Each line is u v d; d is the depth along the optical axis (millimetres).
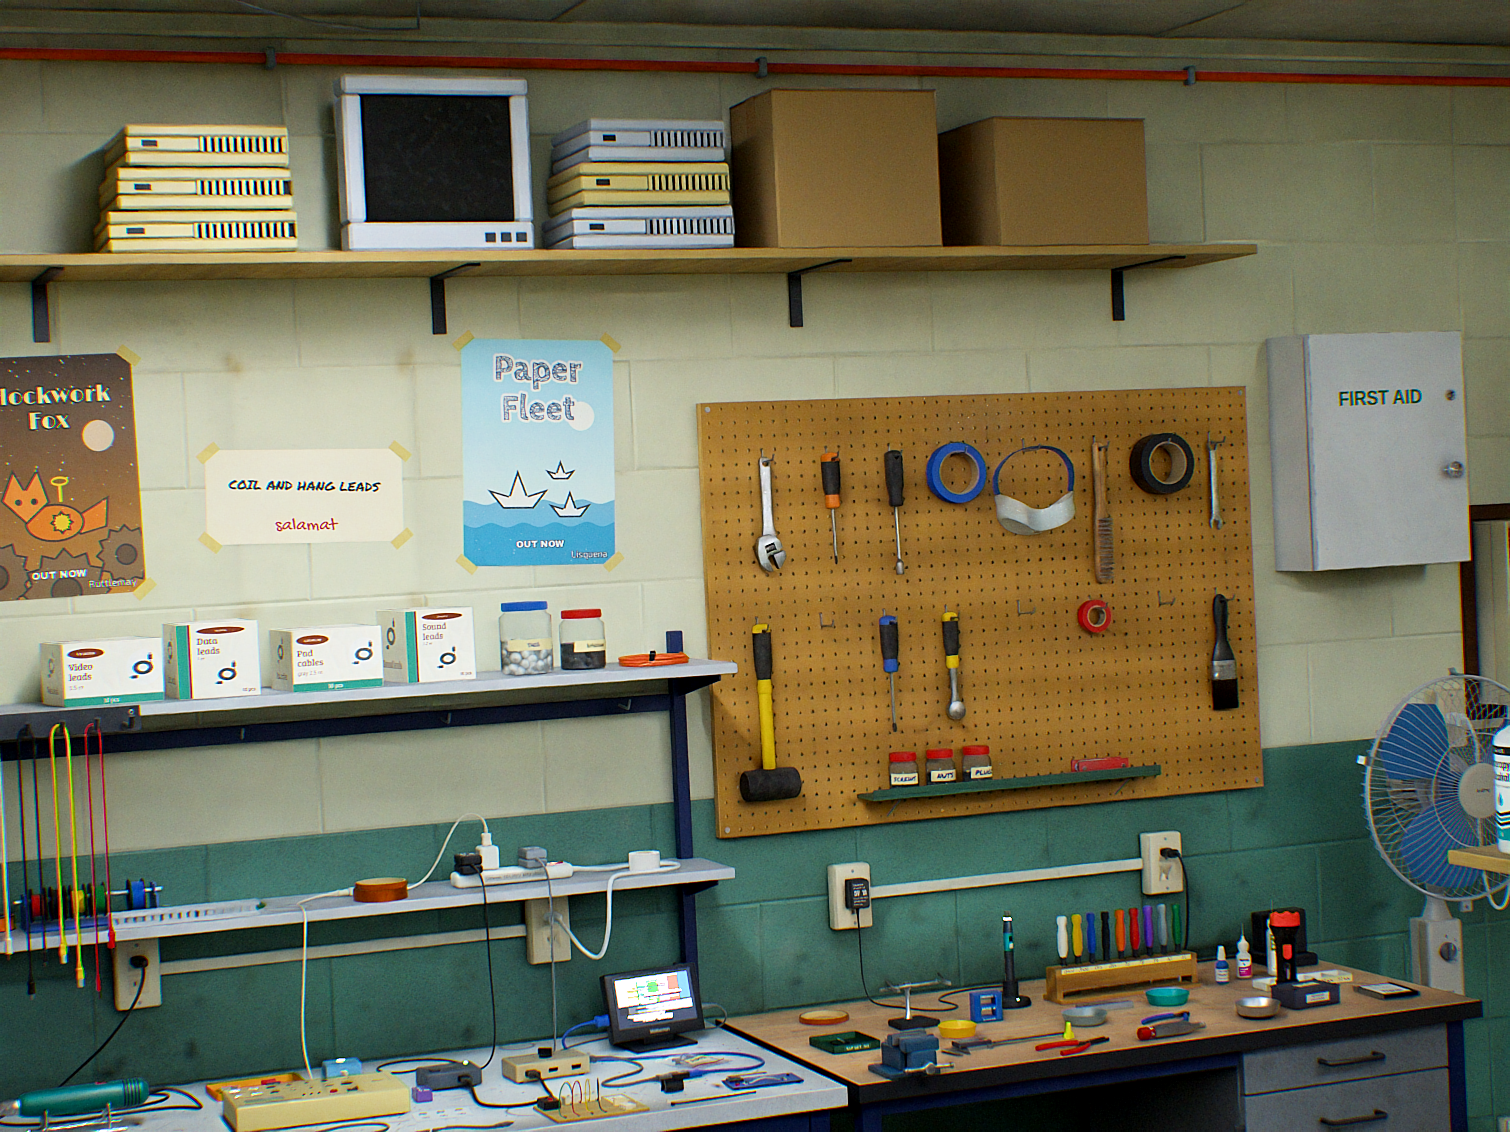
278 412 4517
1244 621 5192
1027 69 5024
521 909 4679
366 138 4314
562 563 4704
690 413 4795
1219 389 5170
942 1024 4577
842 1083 4271
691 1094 4197
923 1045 4216
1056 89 5071
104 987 4411
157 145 4195
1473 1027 5432
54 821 4380
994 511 4989
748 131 4708
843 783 4875
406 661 4391
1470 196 5426
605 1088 4270
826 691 4862
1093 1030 4547
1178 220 5171
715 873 4594
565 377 4705
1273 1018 4577
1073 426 5051
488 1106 4168
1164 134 5159
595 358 4726
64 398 4383
